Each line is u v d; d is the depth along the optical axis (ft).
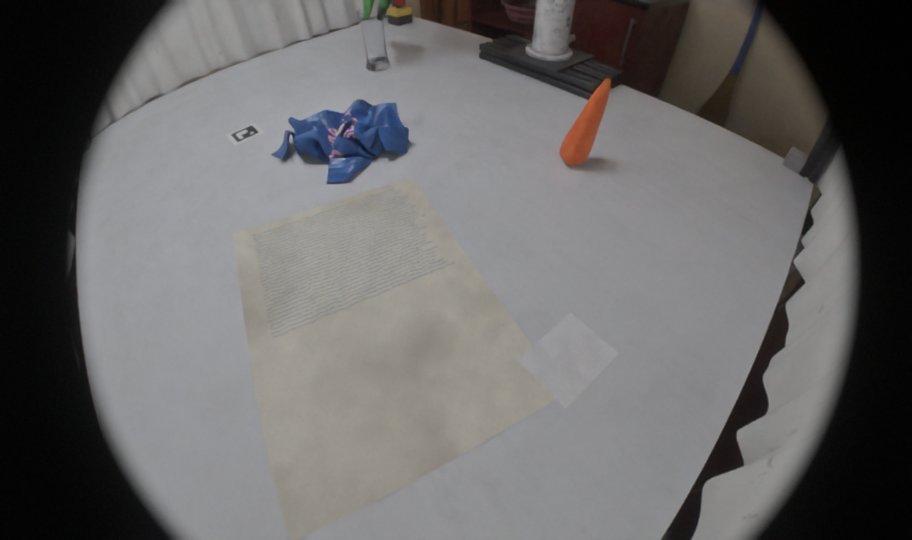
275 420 1.151
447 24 9.539
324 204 1.867
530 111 2.515
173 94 2.991
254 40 3.443
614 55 4.533
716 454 2.689
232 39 3.242
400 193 1.917
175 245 1.688
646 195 1.908
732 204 1.872
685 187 1.961
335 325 1.391
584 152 1.949
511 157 2.136
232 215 1.825
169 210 1.869
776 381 1.140
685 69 5.374
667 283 1.520
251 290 1.503
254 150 2.237
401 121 2.428
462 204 1.860
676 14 4.573
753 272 1.556
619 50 4.442
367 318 1.413
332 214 1.812
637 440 1.108
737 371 1.246
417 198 1.890
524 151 2.178
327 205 1.858
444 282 1.527
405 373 1.266
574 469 1.059
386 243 1.674
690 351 1.308
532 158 2.129
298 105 2.639
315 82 2.918
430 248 1.656
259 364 1.282
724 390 1.202
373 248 1.656
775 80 4.407
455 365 1.281
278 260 1.613
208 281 1.537
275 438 1.112
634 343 1.336
